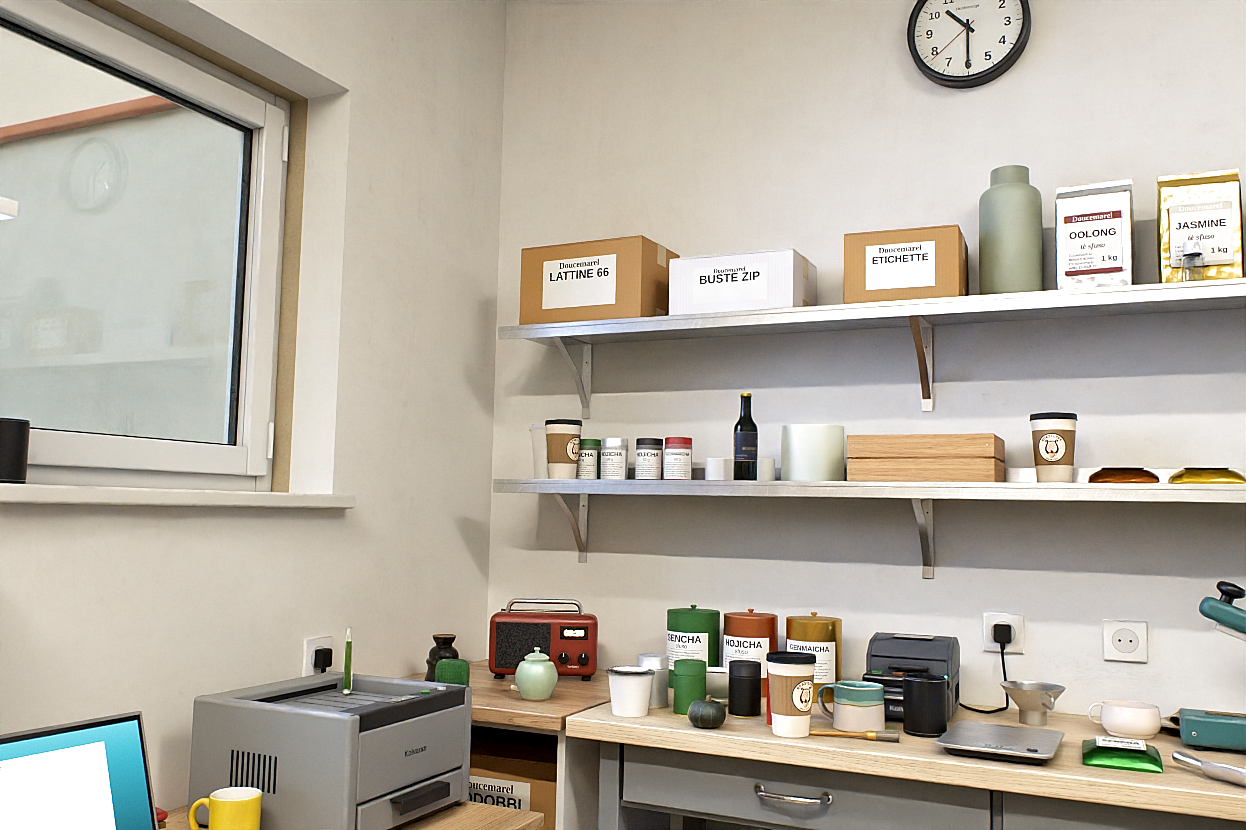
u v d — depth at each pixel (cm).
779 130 265.8
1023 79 241.4
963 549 237.9
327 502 226.3
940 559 239.8
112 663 183.0
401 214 258.9
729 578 261.0
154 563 191.3
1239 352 218.0
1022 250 222.4
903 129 252.3
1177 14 228.8
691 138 276.2
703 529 265.1
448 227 276.9
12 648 166.7
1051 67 239.0
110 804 158.0
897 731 192.8
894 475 222.9
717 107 273.8
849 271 230.6
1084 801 174.2
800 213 261.5
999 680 232.2
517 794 232.5
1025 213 223.2
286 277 246.0
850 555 248.7
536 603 258.5
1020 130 240.7
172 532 195.0
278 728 176.6
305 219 245.1
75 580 176.9
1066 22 238.5
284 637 220.3
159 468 211.4
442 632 270.9
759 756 192.6
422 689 204.2
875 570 245.9
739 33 273.0
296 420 240.8
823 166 260.0
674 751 205.6
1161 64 229.2
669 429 271.5
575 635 253.6
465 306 283.3
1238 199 207.0
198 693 199.7
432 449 268.6
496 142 299.0
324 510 232.0
